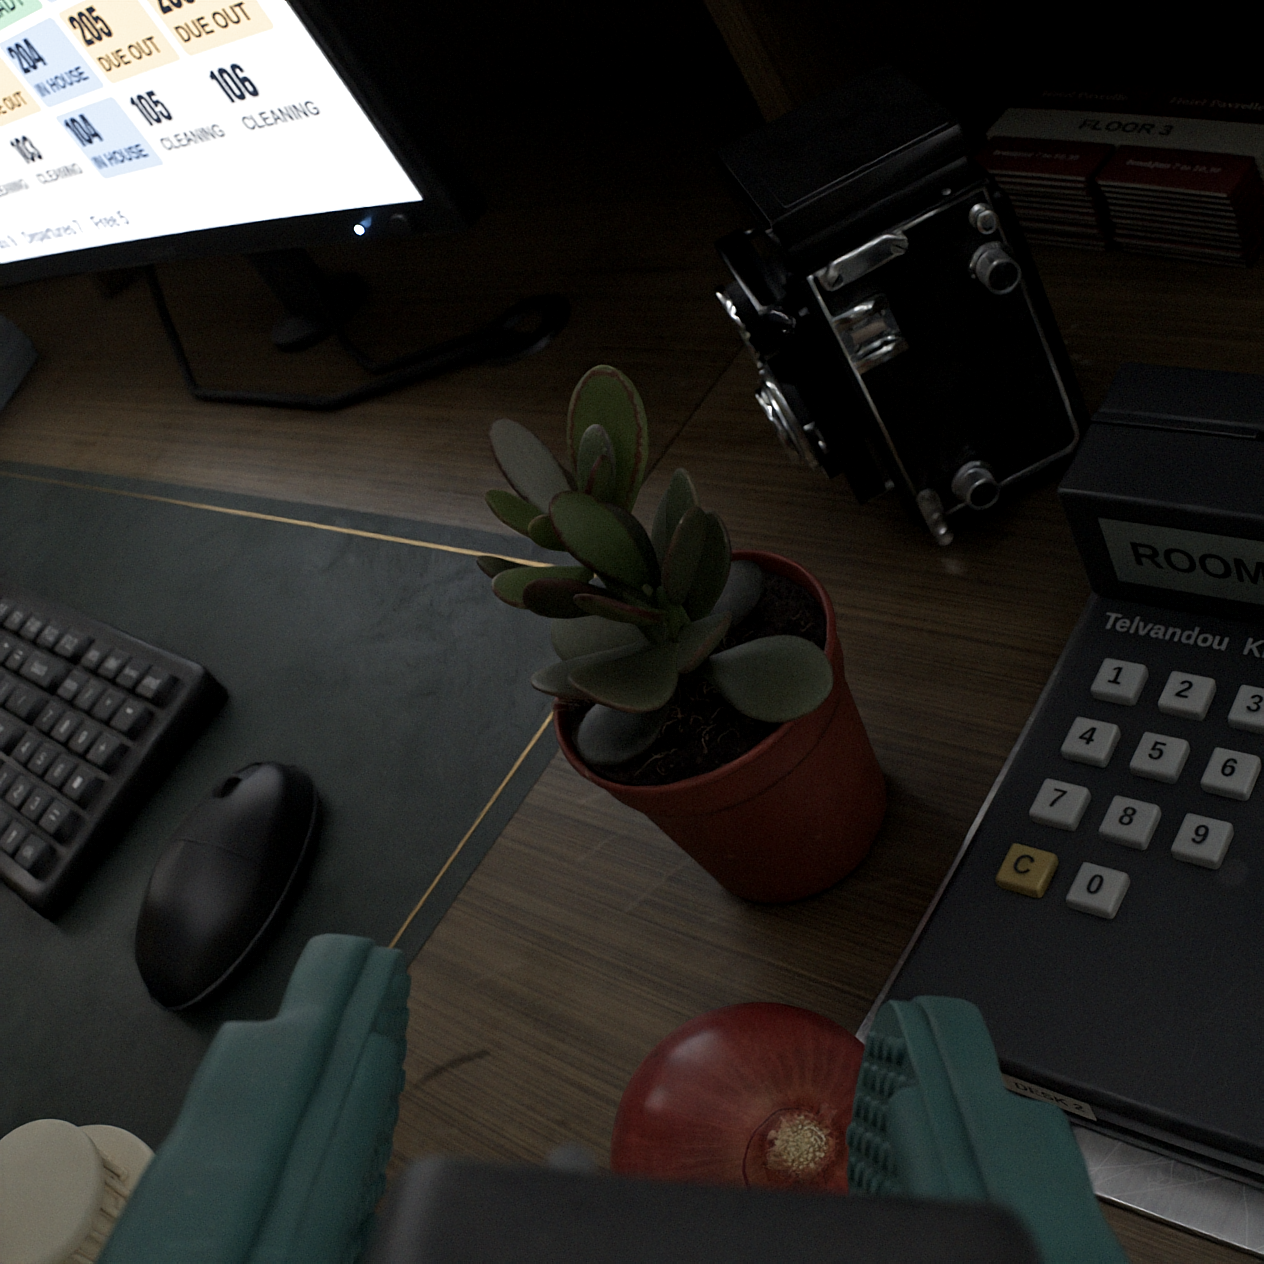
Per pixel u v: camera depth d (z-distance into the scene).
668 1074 0.323
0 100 0.735
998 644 0.453
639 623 0.346
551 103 0.934
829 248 0.419
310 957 0.148
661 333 0.669
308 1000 0.140
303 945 0.518
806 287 0.421
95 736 0.640
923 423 0.459
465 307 0.786
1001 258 0.414
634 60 0.890
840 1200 0.065
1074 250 0.564
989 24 0.668
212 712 0.641
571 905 0.470
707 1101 0.311
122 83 0.652
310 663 0.632
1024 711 0.431
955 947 0.359
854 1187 0.158
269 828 0.532
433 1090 0.447
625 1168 0.322
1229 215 0.490
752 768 0.370
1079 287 0.547
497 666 0.567
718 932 0.435
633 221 0.759
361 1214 0.135
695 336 0.654
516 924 0.476
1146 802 0.358
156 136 0.679
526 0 0.893
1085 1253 0.109
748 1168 0.299
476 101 1.008
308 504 0.725
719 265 0.686
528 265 0.783
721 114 0.799
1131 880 0.346
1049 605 0.453
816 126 0.436
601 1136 0.406
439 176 0.594
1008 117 0.580
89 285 1.189
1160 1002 0.321
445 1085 0.446
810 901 0.426
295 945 0.520
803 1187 0.296
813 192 0.409
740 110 0.791
